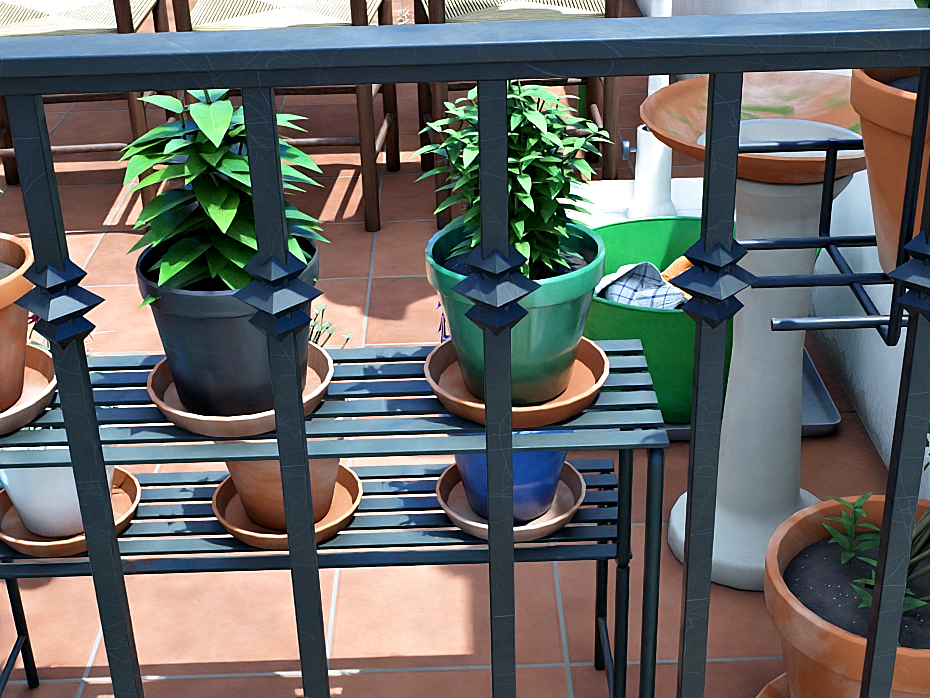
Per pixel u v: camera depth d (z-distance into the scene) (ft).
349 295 8.921
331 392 4.005
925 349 2.695
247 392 3.776
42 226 2.552
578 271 3.633
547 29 2.427
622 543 4.586
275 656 5.748
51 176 2.534
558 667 5.637
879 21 2.412
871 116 2.811
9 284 3.702
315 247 3.823
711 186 2.536
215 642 5.840
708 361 2.699
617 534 4.591
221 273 3.640
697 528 2.876
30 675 5.577
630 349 4.194
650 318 6.900
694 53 2.377
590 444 3.706
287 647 5.798
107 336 8.486
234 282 3.626
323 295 8.932
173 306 3.624
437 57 2.374
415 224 9.980
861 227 7.214
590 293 3.751
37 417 3.923
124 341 8.417
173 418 3.808
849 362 7.520
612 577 6.166
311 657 3.014
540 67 2.418
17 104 2.447
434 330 8.432
